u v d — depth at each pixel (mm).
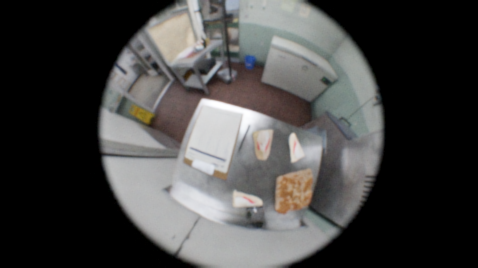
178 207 197
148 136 563
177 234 88
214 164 328
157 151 471
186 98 1448
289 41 835
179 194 259
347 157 233
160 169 372
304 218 256
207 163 328
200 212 216
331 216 154
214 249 86
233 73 1420
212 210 256
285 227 197
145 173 240
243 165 335
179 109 1380
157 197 174
